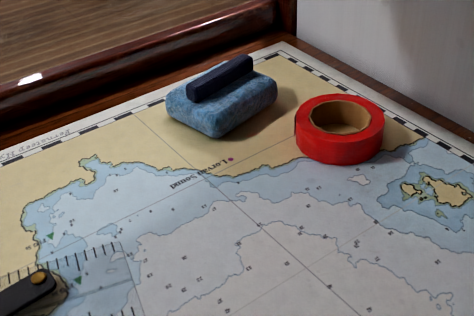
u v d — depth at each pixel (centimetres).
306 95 45.9
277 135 41.9
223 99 41.8
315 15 51.7
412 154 39.6
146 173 39.2
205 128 41.1
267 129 42.6
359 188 37.2
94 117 44.7
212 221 35.4
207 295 31.0
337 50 51.1
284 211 35.8
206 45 51.6
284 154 40.2
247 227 34.8
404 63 45.3
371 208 35.7
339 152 38.3
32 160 40.8
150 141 42.0
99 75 46.8
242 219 35.4
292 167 39.1
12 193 38.1
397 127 42.1
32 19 251.6
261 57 51.0
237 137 41.9
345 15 48.6
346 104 41.6
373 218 35.0
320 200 36.4
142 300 30.9
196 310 30.3
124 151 41.2
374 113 40.2
